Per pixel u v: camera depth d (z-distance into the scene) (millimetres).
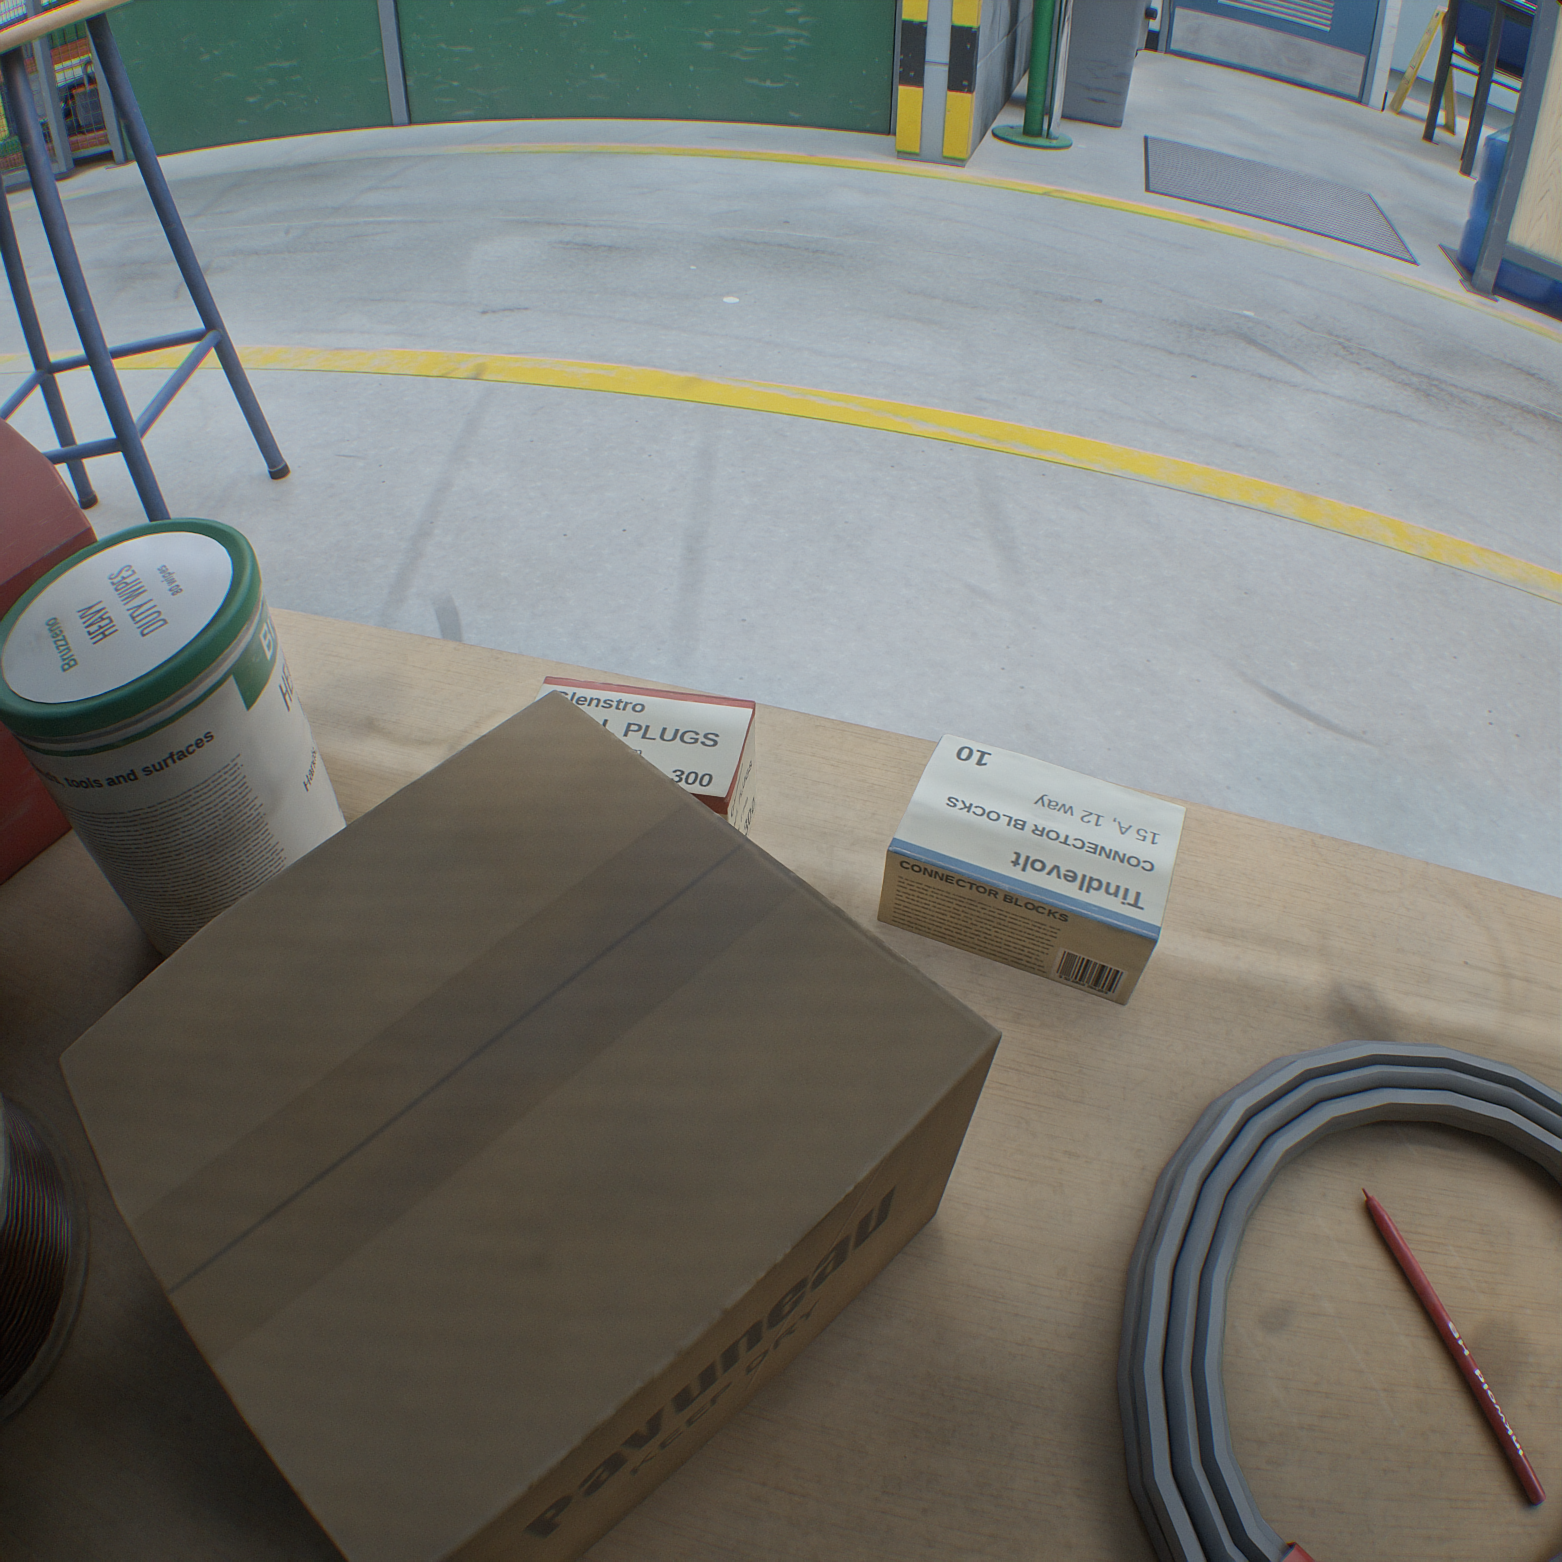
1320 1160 408
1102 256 1658
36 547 437
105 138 2601
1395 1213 389
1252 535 1086
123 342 1520
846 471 1142
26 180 2680
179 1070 282
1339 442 1250
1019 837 459
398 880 329
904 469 1146
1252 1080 424
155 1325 357
